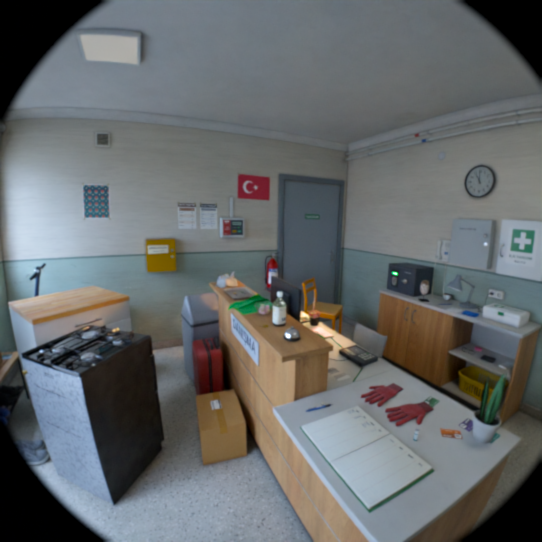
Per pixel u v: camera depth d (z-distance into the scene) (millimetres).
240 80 2178
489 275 2461
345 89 2293
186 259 3361
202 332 2591
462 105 2377
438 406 1230
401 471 871
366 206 3903
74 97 2269
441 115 2676
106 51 1572
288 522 1364
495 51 1440
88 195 2776
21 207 2490
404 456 936
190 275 3413
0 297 2374
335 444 1006
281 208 3787
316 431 1075
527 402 2134
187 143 3145
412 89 2188
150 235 3134
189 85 2244
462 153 2604
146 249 3022
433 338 2586
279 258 3899
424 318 2672
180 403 2364
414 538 713
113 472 1373
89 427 1247
